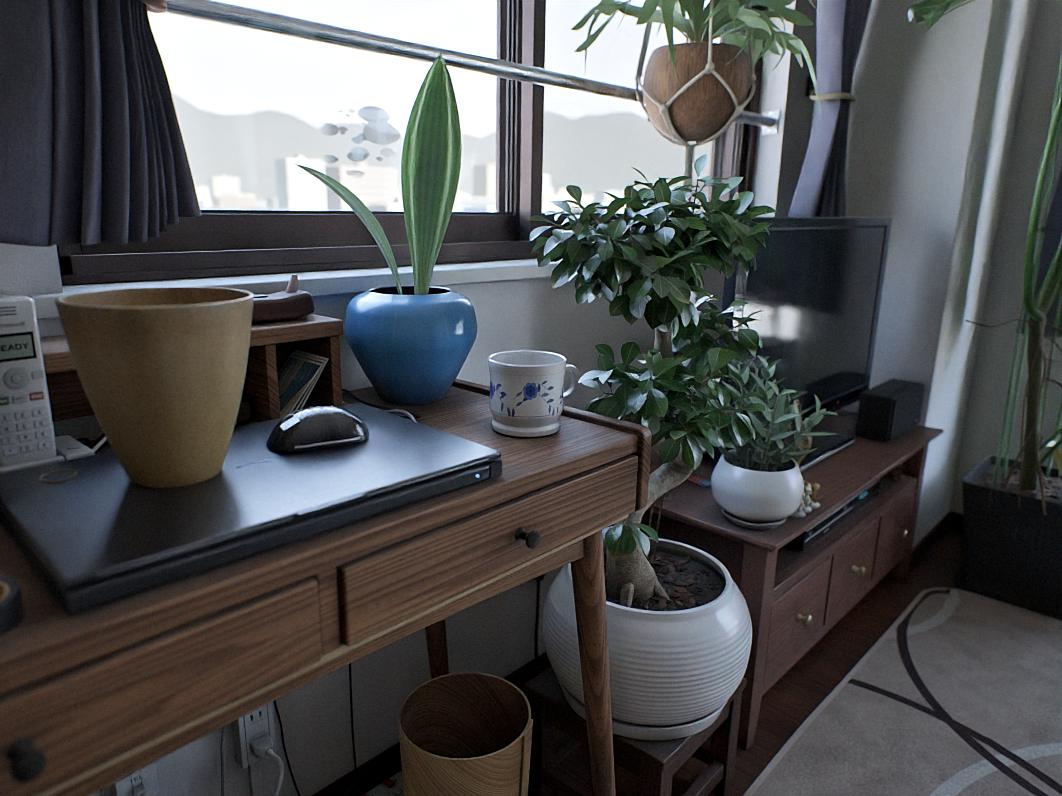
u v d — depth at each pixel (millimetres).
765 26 1281
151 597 511
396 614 655
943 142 1831
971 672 1622
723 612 1082
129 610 494
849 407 2101
